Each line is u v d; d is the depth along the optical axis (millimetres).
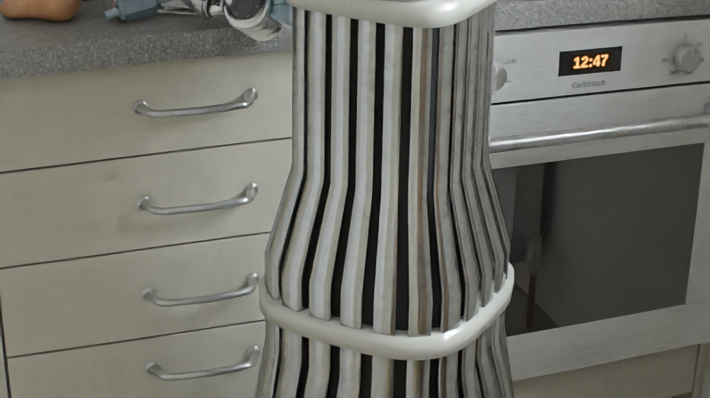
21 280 2055
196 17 2021
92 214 2056
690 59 2239
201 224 2123
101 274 2097
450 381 1778
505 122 2189
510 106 2182
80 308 2105
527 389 2456
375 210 1735
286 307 1793
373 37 1639
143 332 2157
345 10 1637
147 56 1954
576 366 2420
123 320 2138
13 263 2041
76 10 1990
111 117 2011
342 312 1747
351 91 1687
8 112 1954
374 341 1734
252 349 2230
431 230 1734
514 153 2216
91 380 2157
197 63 2026
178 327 2175
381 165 1719
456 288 1733
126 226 2082
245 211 2141
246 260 2172
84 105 1990
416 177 1687
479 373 1839
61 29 1966
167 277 2137
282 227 1783
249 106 2039
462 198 1747
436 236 1718
